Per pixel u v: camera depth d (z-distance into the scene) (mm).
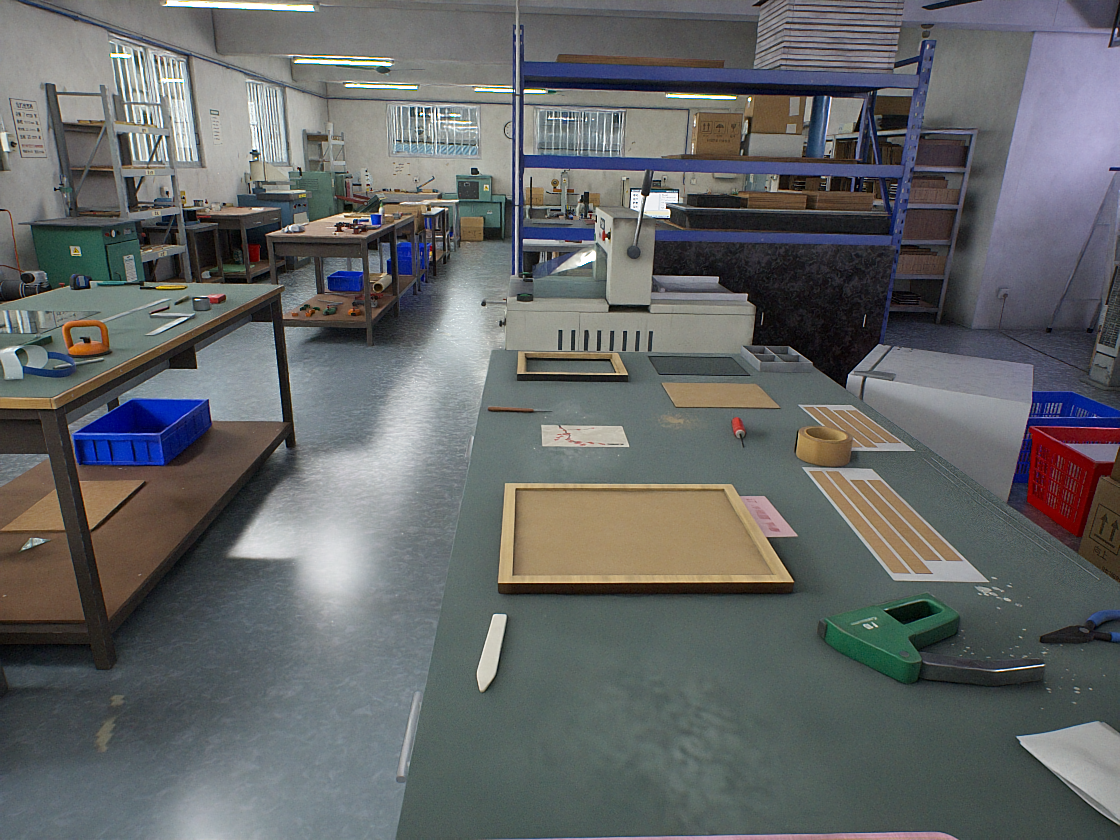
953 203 6982
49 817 1634
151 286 3315
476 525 1155
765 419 1683
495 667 824
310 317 5851
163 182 7686
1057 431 3281
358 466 3546
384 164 14304
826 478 1364
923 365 2217
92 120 6031
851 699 796
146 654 2174
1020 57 6457
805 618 938
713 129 3678
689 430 1599
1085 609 974
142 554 2444
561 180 14439
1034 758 722
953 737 746
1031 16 6025
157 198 7397
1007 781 694
